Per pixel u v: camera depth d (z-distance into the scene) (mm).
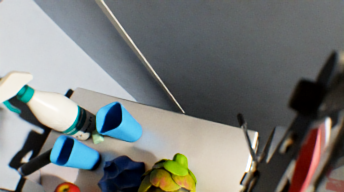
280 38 331
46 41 571
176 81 647
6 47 465
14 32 477
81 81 720
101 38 568
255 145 386
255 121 705
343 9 234
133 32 482
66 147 418
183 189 296
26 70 530
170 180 294
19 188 539
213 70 506
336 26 262
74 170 458
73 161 372
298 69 381
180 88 686
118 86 905
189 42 439
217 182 351
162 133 438
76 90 613
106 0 406
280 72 412
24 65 522
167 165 312
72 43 657
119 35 518
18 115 526
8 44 468
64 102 418
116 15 443
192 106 804
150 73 659
